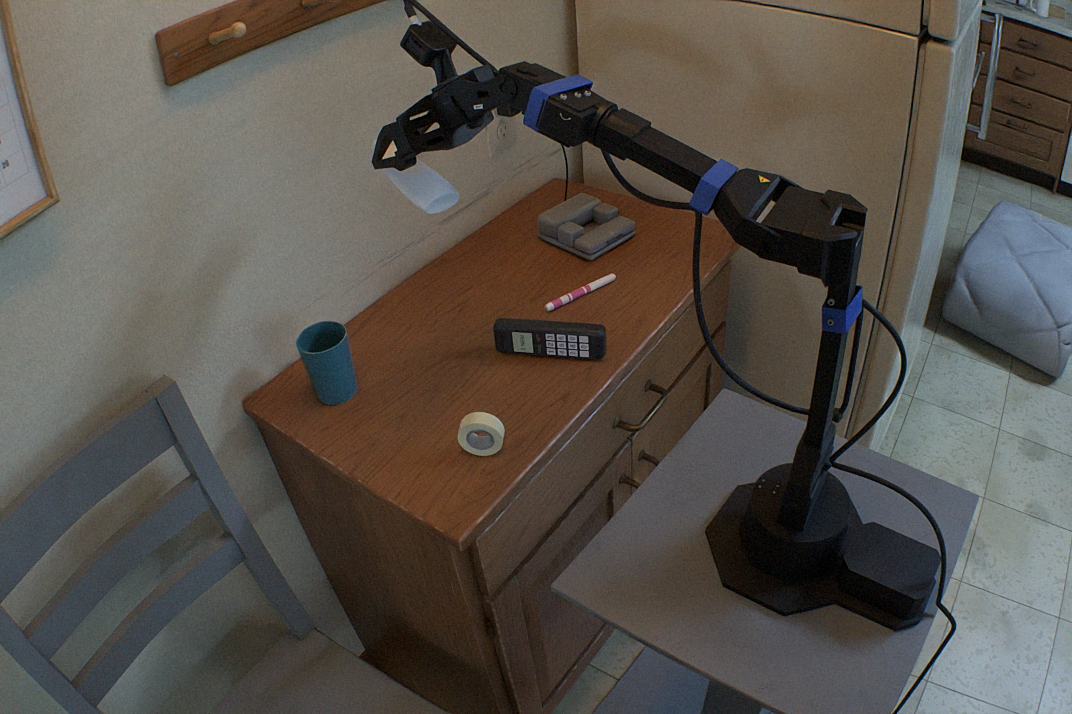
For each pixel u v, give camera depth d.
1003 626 1.441
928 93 1.035
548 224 1.267
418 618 1.090
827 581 0.822
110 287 0.766
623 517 0.936
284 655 1.041
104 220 0.731
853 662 0.739
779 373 1.535
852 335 1.376
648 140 0.673
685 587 0.845
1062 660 1.329
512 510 0.915
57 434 0.744
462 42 0.745
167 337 0.864
